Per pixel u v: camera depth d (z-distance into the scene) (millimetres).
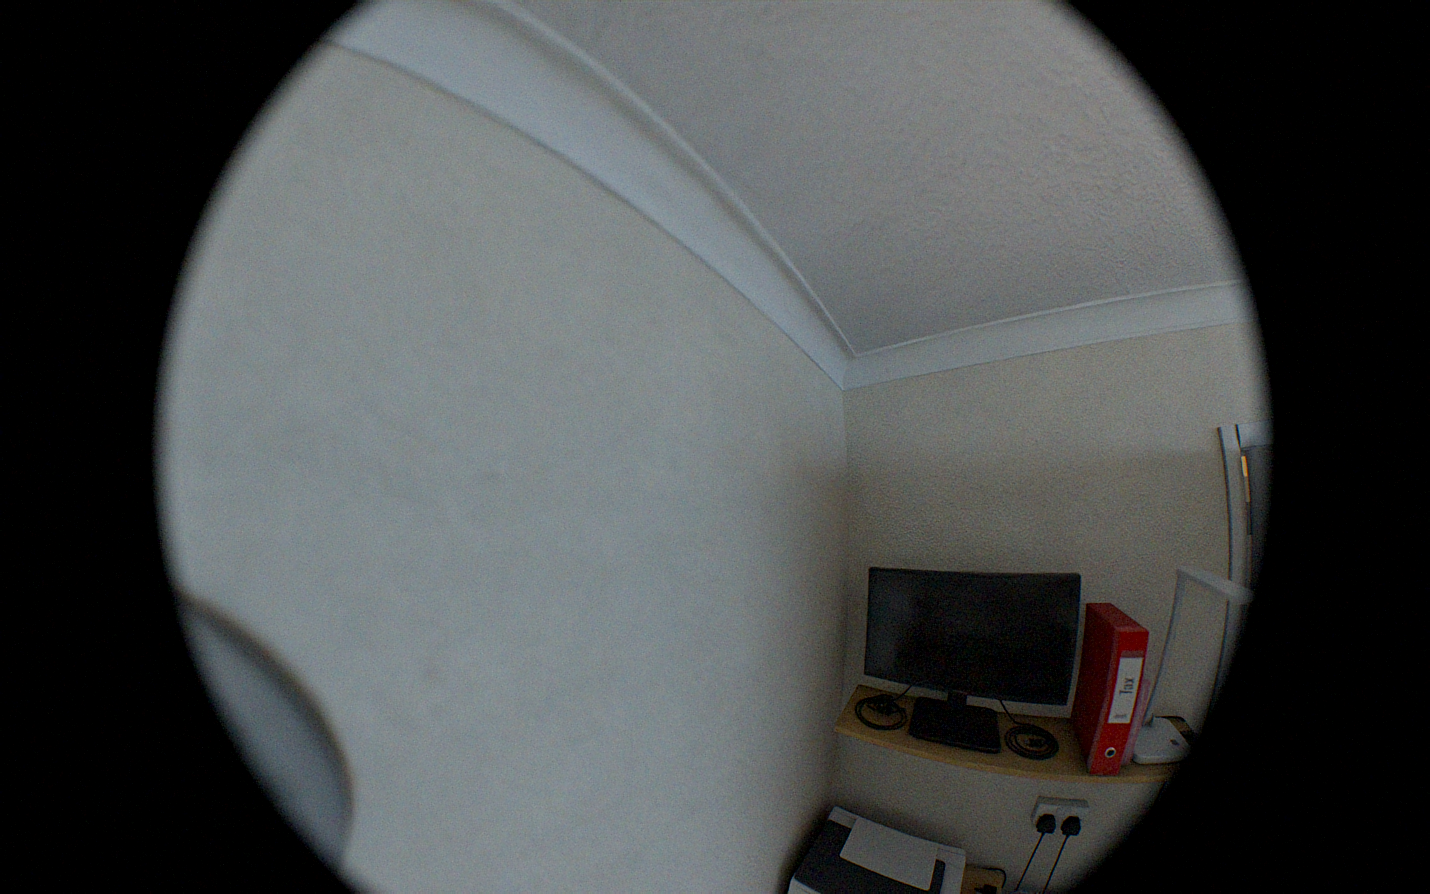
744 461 471
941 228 390
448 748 139
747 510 464
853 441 916
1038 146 205
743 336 509
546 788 182
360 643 117
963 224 370
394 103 120
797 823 529
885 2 125
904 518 777
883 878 352
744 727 404
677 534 348
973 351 686
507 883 120
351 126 99
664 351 362
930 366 772
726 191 376
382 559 140
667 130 285
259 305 79
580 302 277
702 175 351
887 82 205
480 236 201
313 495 111
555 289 257
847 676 791
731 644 402
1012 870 272
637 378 327
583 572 255
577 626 242
